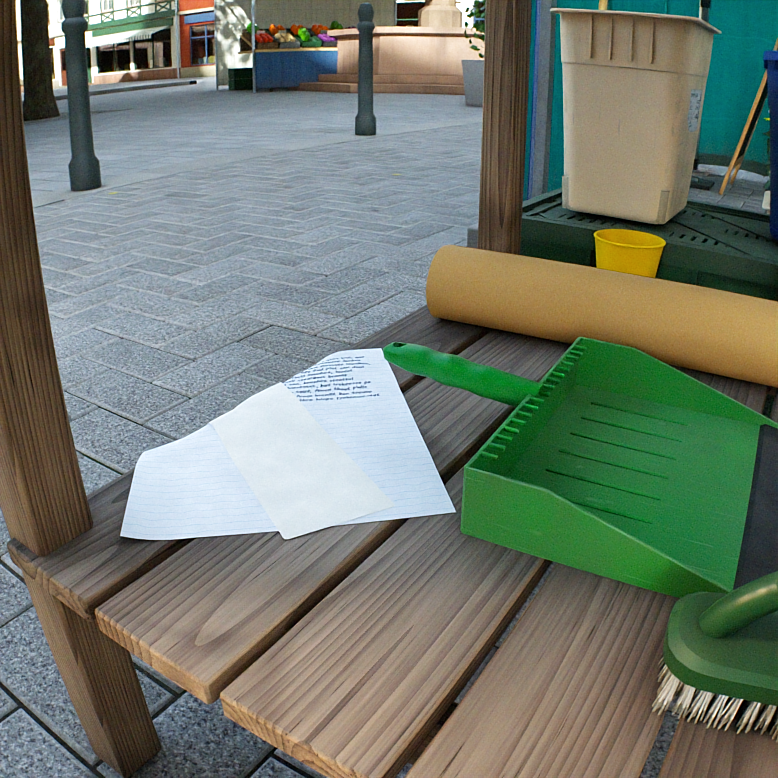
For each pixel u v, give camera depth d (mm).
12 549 412
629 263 761
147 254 1958
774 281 837
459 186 2954
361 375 648
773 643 296
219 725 572
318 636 361
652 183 963
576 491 480
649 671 336
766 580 289
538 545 419
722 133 3681
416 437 552
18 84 320
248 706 316
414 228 2223
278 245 2030
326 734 303
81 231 2275
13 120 324
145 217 2422
